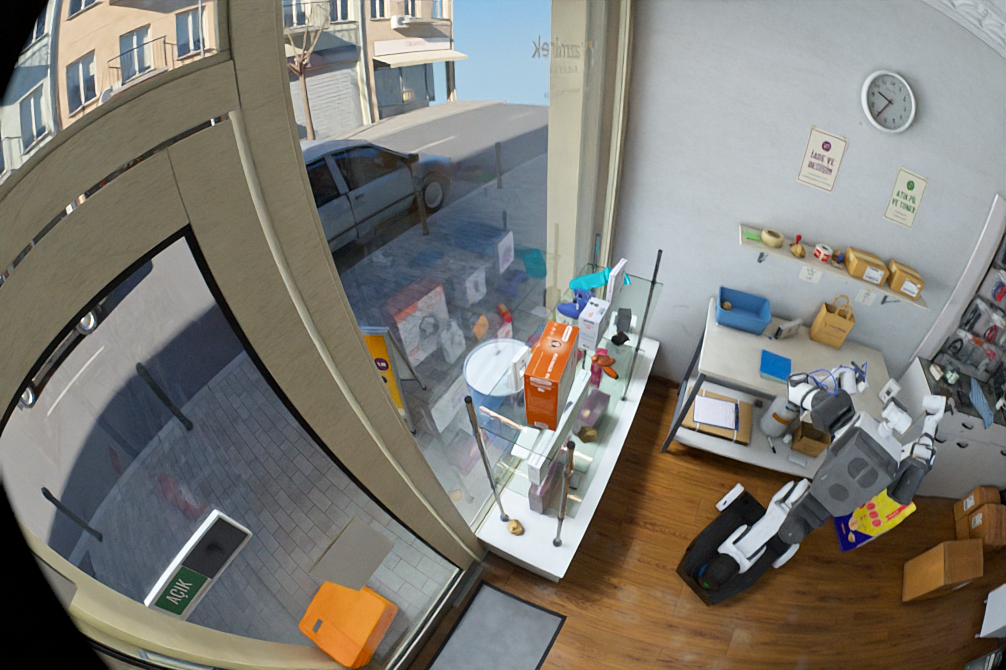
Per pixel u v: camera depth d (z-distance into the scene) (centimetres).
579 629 125.1
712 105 143.9
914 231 118.9
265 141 30.0
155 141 17.1
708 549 144.5
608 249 209.2
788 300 178.5
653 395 251.2
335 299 47.6
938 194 101.7
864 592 104.8
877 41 84.4
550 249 236.4
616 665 106.9
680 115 153.9
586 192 200.9
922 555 94.2
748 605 124.1
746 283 186.4
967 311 111.8
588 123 176.5
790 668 82.8
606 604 136.3
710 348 167.0
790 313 181.8
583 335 112.1
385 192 414.0
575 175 198.4
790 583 128.4
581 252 226.1
